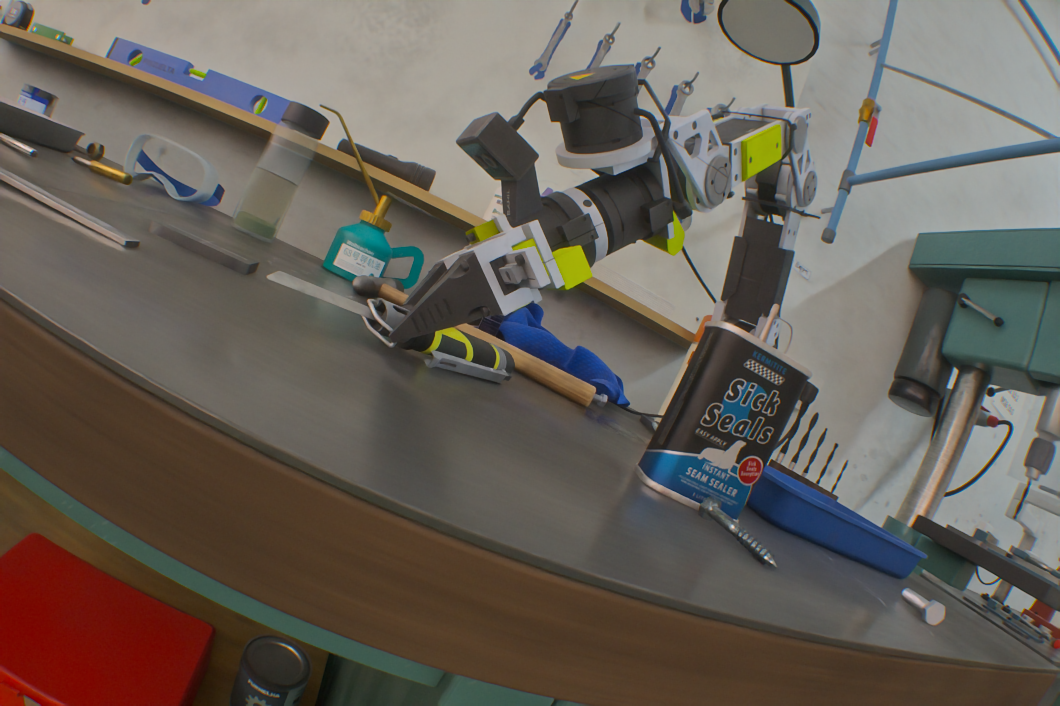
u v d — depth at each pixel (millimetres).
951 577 638
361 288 540
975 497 1167
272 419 124
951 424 772
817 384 945
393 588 122
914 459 1078
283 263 479
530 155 296
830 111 890
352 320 349
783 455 724
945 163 600
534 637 130
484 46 767
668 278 877
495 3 755
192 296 192
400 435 166
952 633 233
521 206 315
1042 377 581
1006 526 1245
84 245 170
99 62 571
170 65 638
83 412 103
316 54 729
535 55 781
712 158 350
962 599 860
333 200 796
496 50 771
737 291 570
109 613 507
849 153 912
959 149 959
